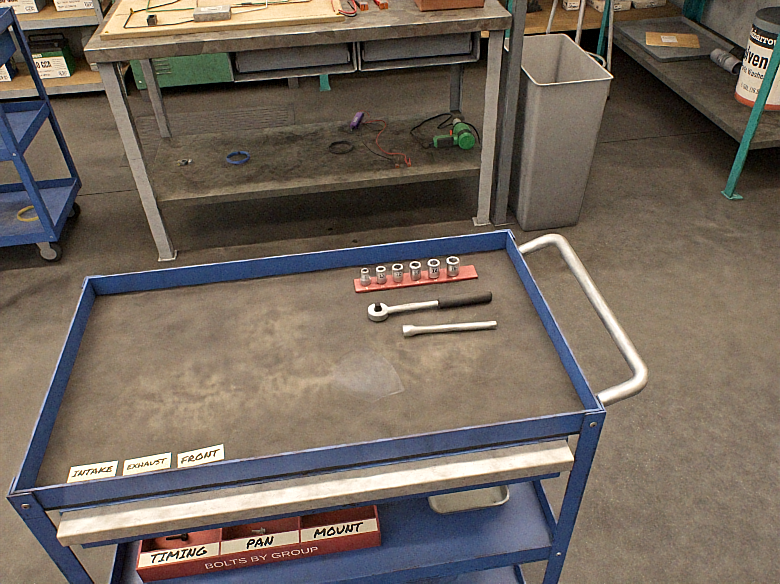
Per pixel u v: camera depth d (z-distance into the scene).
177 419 0.905
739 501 1.685
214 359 0.994
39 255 2.576
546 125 2.356
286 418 0.900
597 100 2.320
